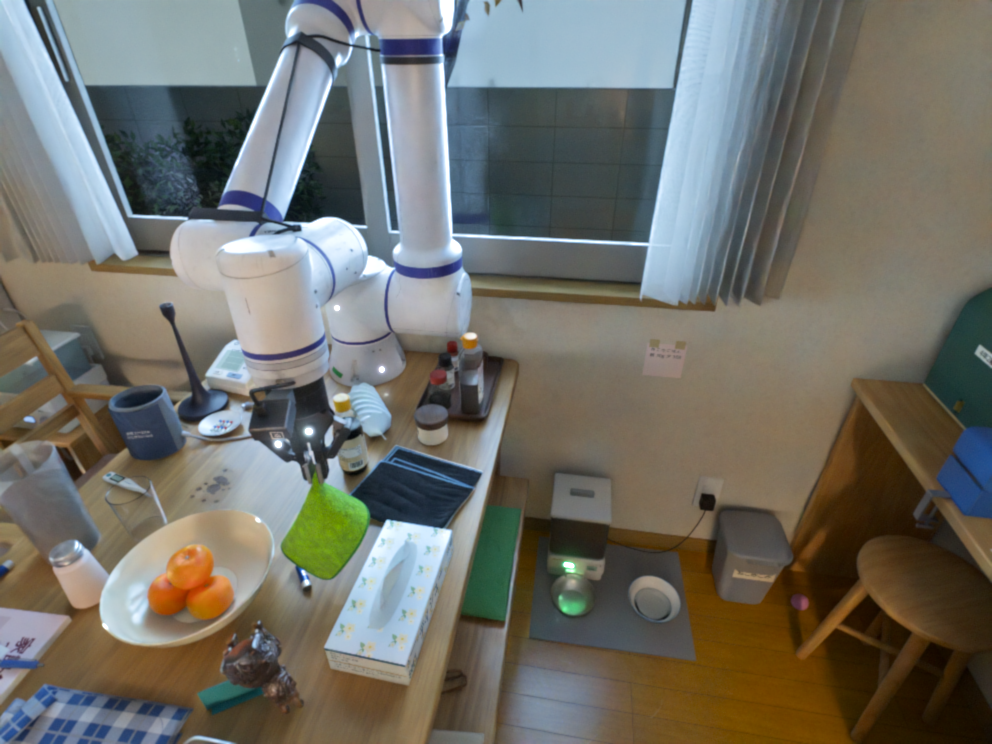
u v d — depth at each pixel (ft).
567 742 4.137
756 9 2.862
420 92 3.199
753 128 3.208
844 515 4.959
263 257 1.843
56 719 2.178
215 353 5.343
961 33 3.061
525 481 4.668
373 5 2.978
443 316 3.909
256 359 2.018
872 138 3.413
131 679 2.353
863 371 4.277
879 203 3.607
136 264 4.925
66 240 4.505
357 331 4.126
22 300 5.401
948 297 3.859
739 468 5.006
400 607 2.462
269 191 2.485
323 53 2.839
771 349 4.310
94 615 2.617
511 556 3.920
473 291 4.440
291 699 2.214
